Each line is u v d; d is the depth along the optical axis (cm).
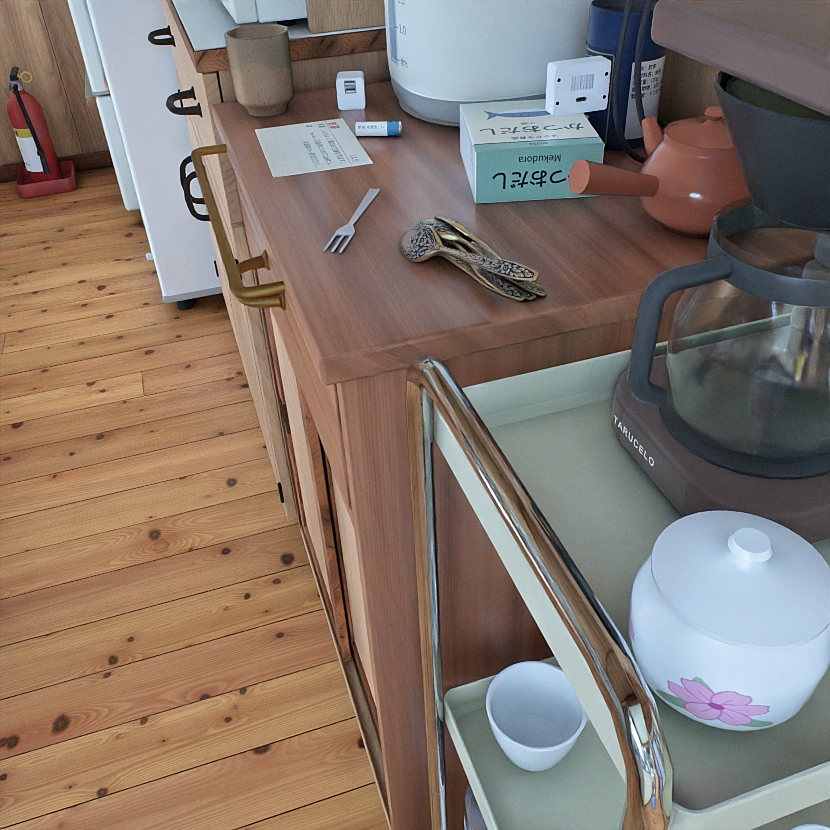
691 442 47.1
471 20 80.3
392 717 81.9
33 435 179.0
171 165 194.6
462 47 82.0
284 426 127.6
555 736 71.4
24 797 113.7
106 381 194.5
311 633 134.0
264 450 171.8
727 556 34.7
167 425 180.0
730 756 35.9
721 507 43.7
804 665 33.1
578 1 82.5
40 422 182.6
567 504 48.8
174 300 214.4
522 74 84.2
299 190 76.7
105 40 175.5
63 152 301.5
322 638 133.1
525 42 82.4
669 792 29.5
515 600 77.2
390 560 68.5
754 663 32.8
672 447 47.2
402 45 86.8
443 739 74.7
